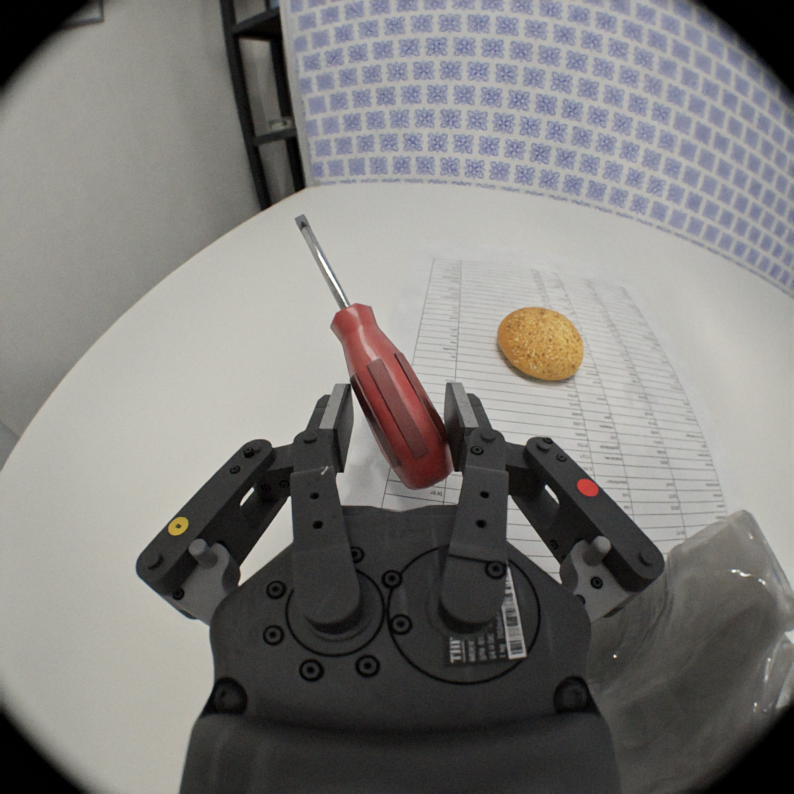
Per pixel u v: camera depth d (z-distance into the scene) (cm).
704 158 34.2
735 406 18.9
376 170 67.6
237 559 7.9
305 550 5.7
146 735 6.7
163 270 85.3
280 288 33.3
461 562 5.3
